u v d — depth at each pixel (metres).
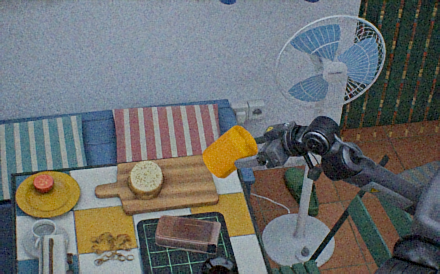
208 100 3.152
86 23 2.822
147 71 3.007
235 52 3.028
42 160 2.691
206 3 2.865
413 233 1.401
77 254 2.144
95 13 2.802
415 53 3.444
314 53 2.471
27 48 2.840
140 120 2.864
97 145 2.859
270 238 3.141
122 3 2.798
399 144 3.608
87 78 2.974
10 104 2.980
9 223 2.714
